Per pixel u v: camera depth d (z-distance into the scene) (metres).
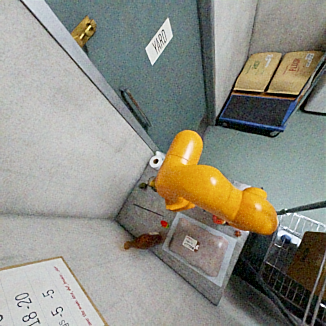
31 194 0.436
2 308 0.203
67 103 0.421
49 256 0.343
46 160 0.433
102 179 0.640
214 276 0.513
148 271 0.507
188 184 0.210
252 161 1.428
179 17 0.730
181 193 0.222
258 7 1.354
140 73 0.670
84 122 0.481
